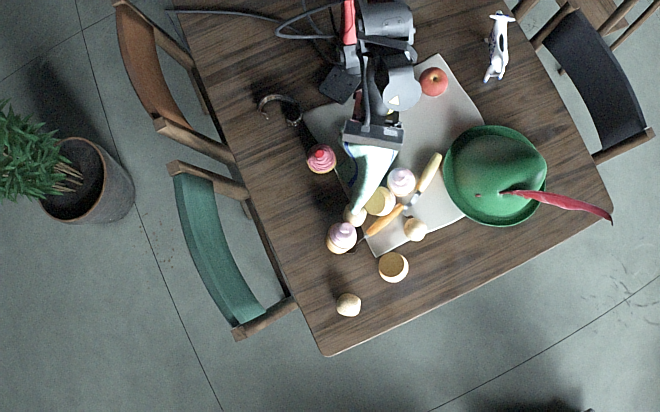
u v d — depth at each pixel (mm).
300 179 1036
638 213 1780
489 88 1065
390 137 694
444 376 1698
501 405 1680
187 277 1749
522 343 1713
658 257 1754
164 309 1732
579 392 1681
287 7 1093
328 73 1069
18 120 1127
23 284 1741
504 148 940
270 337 1720
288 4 1094
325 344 988
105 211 1541
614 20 1382
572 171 1038
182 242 1767
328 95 1050
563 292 1738
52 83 1861
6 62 1882
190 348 1713
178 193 929
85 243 1766
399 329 1723
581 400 1677
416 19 1089
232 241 1768
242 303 955
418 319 1728
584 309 1728
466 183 994
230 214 1781
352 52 925
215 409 1681
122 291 1741
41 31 1900
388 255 966
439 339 1717
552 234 1019
